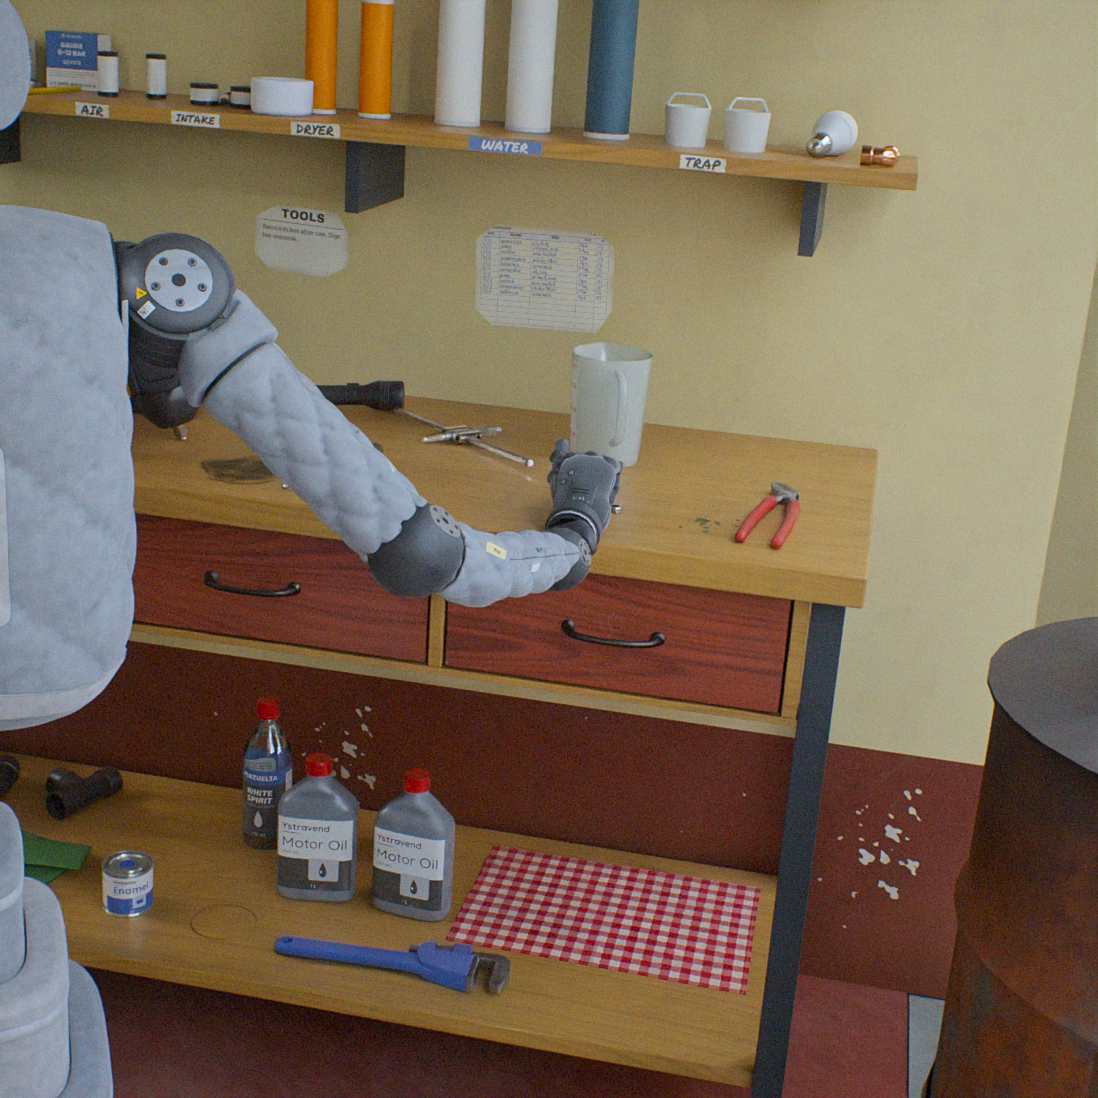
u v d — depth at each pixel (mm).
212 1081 2371
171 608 2117
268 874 2564
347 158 2252
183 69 2488
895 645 2530
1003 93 2263
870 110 2305
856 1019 2623
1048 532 2431
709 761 2652
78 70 2434
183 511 2038
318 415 1540
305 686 2762
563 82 2379
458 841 2703
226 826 2699
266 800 2602
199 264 1518
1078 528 2420
